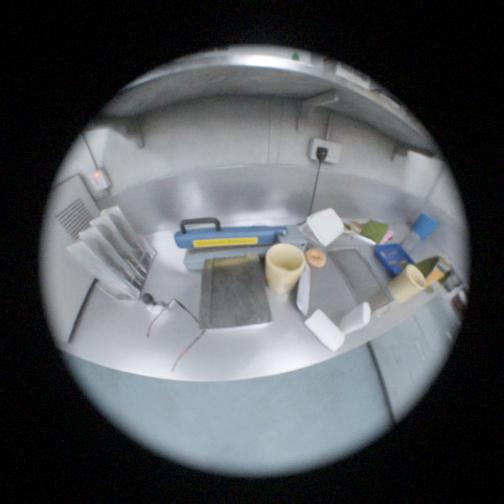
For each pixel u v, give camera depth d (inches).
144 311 13.91
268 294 16.18
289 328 13.43
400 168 18.56
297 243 16.62
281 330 13.32
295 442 19.84
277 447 19.17
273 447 19.24
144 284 16.53
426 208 25.00
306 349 11.86
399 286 13.66
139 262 16.11
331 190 23.20
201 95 9.12
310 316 14.22
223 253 17.48
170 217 23.05
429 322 16.46
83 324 10.88
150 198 19.19
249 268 15.44
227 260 16.54
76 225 12.05
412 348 19.52
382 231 21.94
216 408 27.35
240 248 17.99
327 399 27.98
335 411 24.85
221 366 10.84
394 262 18.84
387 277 17.36
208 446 18.69
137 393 25.79
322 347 11.84
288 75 5.47
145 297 11.22
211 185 20.18
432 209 22.89
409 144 11.89
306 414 25.67
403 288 13.00
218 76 5.61
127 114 7.51
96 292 14.72
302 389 31.21
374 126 12.44
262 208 25.12
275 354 11.70
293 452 17.60
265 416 26.16
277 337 12.84
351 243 22.72
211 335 12.85
